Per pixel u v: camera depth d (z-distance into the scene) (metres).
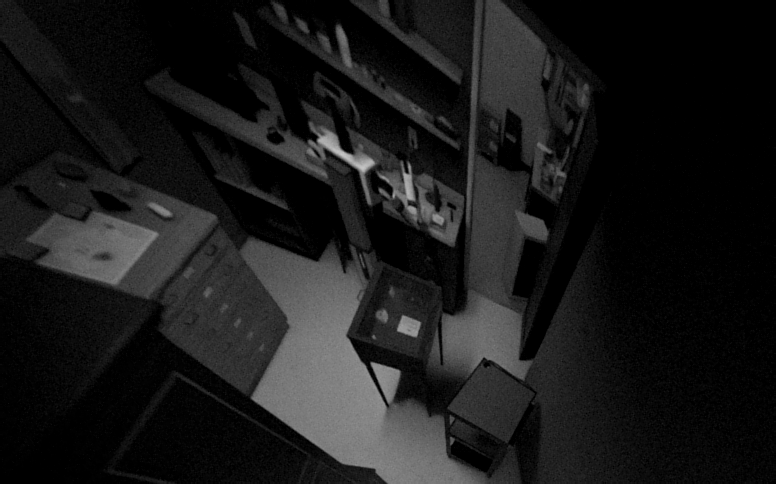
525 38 3.644
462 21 1.607
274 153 1.800
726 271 0.714
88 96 1.343
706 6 0.826
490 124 4.114
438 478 2.445
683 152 0.825
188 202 1.866
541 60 3.803
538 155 3.517
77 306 0.354
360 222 1.697
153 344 0.417
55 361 0.330
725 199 0.699
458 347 3.005
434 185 2.154
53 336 0.336
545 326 3.798
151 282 1.295
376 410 2.384
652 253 0.946
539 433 2.184
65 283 0.355
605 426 1.324
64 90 1.267
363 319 1.659
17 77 1.165
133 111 1.531
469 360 3.018
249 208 2.268
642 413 1.083
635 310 1.041
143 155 1.573
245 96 1.742
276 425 0.709
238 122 1.733
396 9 1.521
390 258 2.699
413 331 1.930
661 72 1.723
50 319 0.339
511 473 2.807
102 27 1.373
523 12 1.565
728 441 0.808
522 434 2.689
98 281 1.210
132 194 1.358
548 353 2.059
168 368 0.442
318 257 2.565
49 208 1.212
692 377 0.856
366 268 1.962
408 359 1.756
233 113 1.736
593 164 1.622
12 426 0.300
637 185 1.063
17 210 1.163
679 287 0.849
